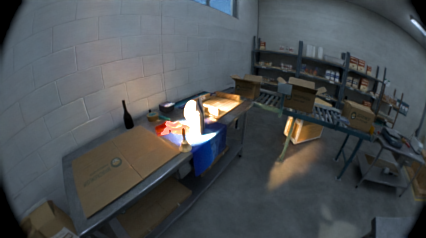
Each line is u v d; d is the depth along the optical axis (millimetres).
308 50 2452
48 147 483
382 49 1331
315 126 2129
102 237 364
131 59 1018
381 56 1429
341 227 744
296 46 2838
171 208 953
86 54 660
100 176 562
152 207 933
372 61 1682
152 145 865
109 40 783
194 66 1728
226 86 2571
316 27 2327
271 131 2606
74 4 379
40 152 405
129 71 1039
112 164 663
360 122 1065
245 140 2358
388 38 1042
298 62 2614
